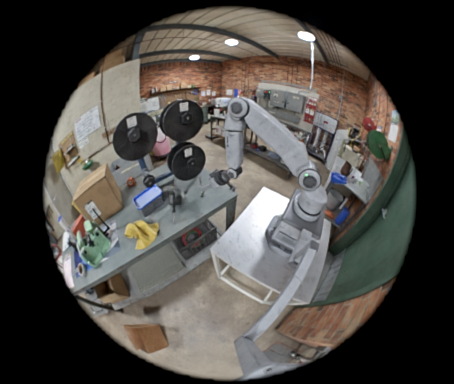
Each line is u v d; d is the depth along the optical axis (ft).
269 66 9.439
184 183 2.820
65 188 2.509
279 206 2.376
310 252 0.731
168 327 2.012
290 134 0.985
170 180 2.887
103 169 1.693
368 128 2.994
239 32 3.582
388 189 1.419
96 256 1.142
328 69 4.846
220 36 4.444
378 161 2.164
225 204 2.541
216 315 2.683
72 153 2.499
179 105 1.613
